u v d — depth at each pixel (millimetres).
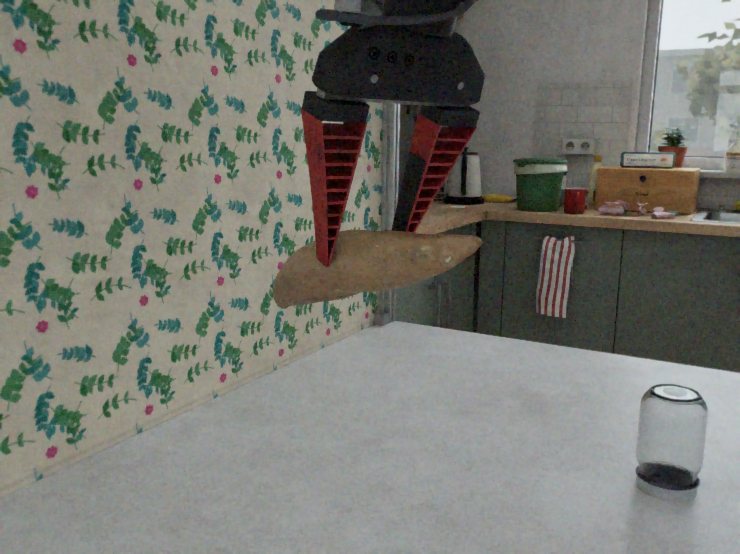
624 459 1012
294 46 1317
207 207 1157
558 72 3254
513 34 3323
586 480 949
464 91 543
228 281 1222
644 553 785
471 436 1081
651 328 2681
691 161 3093
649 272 2651
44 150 888
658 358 2686
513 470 974
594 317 2775
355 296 1617
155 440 1053
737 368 2562
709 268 2552
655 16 3069
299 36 1327
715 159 3048
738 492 924
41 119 880
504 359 1455
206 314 1182
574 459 1010
